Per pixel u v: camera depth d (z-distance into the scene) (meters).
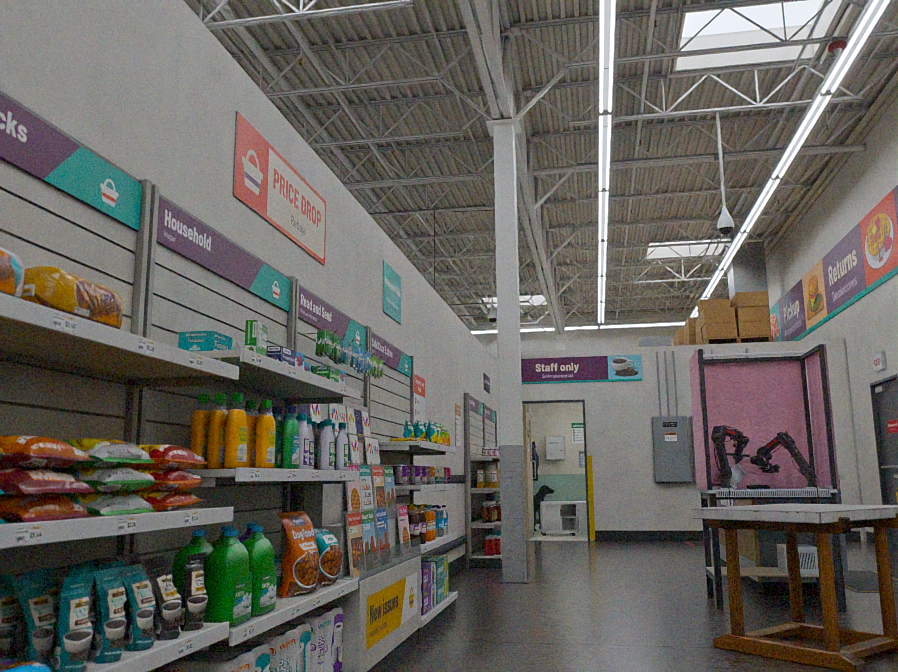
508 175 7.763
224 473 2.296
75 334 1.588
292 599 2.819
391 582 3.888
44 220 2.018
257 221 3.420
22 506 1.503
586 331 22.282
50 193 2.045
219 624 2.147
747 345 11.845
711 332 12.189
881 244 9.989
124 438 2.319
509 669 3.868
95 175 2.221
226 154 3.151
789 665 3.893
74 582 1.642
